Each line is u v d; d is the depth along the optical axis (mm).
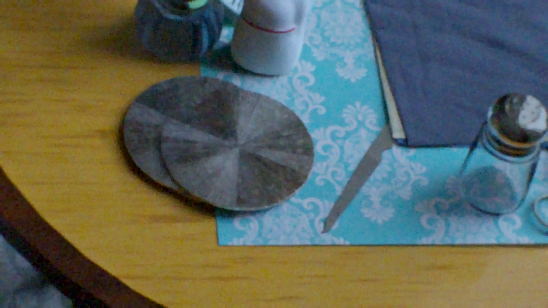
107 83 988
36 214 911
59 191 924
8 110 960
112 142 956
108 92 983
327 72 1024
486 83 1034
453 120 1007
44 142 947
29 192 920
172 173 934
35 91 974
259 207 927
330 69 1026
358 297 907
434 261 934
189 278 897
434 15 1071
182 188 932
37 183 925
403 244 937
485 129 932
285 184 942
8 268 1599
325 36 1046
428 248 940
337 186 959
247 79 1009
